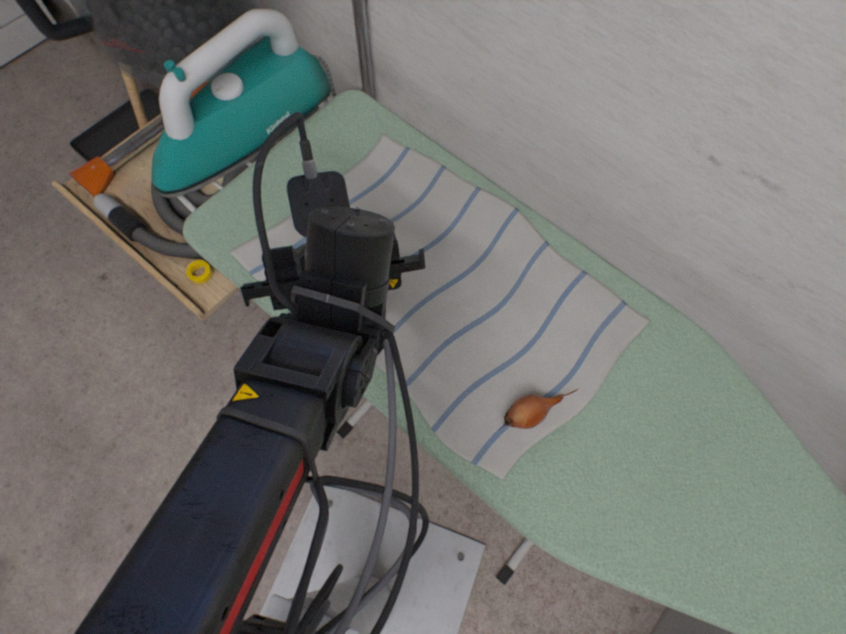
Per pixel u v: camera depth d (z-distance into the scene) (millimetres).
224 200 739
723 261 751
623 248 871
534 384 648
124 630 221
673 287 858
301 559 1373
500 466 611
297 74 761
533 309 684
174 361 1576
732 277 761
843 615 562
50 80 1960
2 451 1474
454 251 714
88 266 1686
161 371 1564
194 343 1597
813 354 764
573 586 1372
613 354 664
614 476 610
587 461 616
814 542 588
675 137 662
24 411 1515
